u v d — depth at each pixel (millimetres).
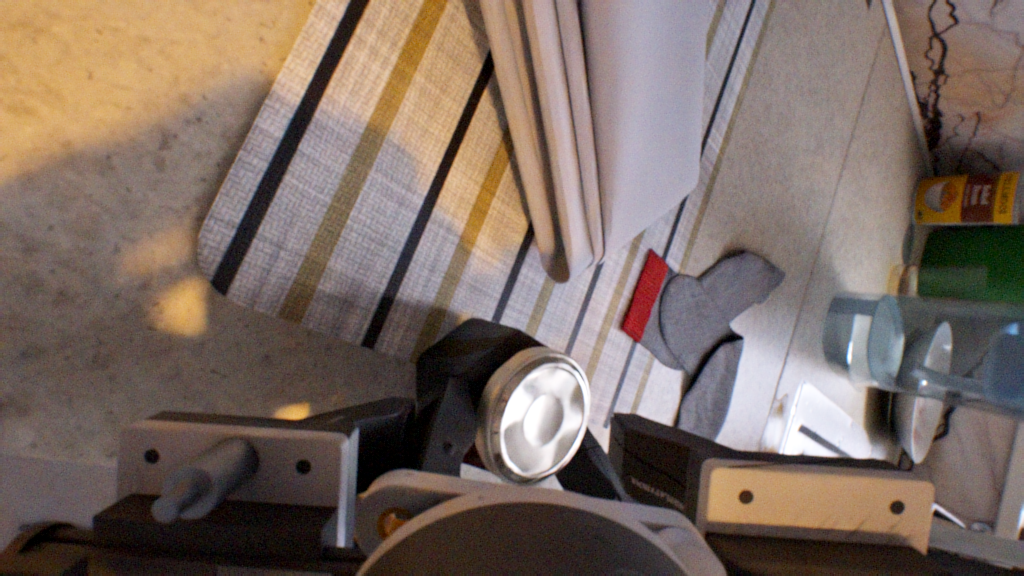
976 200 626
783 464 88
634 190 226
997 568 453
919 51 544
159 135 139
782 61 378
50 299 129
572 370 180
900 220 659
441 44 189
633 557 50
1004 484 720
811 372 512
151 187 139
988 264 696
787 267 436
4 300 123
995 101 568
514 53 182
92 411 138
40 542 78
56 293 130
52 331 130
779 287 431
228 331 157
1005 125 594
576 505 58
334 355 180
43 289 128
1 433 126
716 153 330
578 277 257
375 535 67
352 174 174
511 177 220
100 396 138
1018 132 596
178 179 143
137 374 143
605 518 57
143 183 138
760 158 376
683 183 265
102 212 133
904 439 672
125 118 134
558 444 181
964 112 598
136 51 133
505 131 214
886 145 576
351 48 168
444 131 195
